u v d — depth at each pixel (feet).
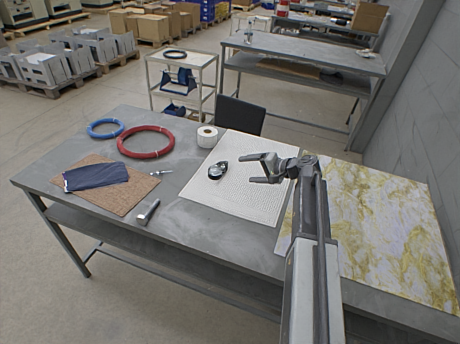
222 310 5.159
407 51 6.780
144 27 15.791
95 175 3.364
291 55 7.849
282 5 12.081
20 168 7.712
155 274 5.137
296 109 11.544
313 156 2.496
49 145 8.592
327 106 12.019
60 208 3.887
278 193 3.410
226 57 16.049
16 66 10.628
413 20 6.334
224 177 3.563
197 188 3.379
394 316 2.360
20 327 4.672
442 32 5.468
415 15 6.275
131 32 13.919
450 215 3.529
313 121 10.866
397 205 3.401
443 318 2.366
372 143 8.515
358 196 3.471
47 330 4.677
